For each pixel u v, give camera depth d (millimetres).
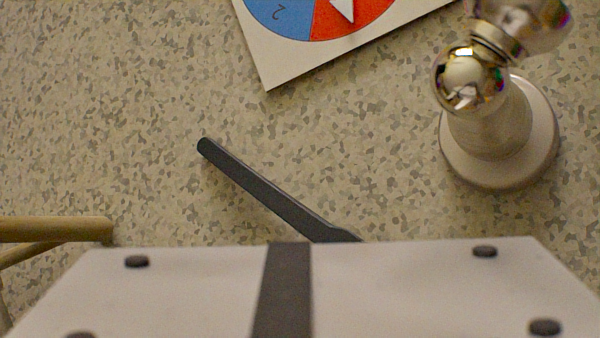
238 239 353
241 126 362
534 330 128
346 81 348
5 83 418
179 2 386
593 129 307
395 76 341
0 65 422
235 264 177
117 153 383
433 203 325
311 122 350
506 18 227
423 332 133
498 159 289
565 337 127
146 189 374
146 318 143
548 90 316
